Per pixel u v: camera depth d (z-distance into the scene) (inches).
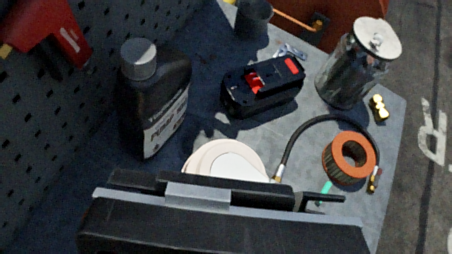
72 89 15.10
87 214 3.96
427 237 59.19
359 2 28.32
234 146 7.60
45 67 12.24
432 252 57.77
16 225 15.47
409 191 63.56
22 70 10.97
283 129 23.21
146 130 16.19
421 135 71.91
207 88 23.55
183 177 4.64
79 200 17.96
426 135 72.32
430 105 77.80
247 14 27.44
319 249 3.95
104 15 15.68
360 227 4.46
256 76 21.77
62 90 14.29
